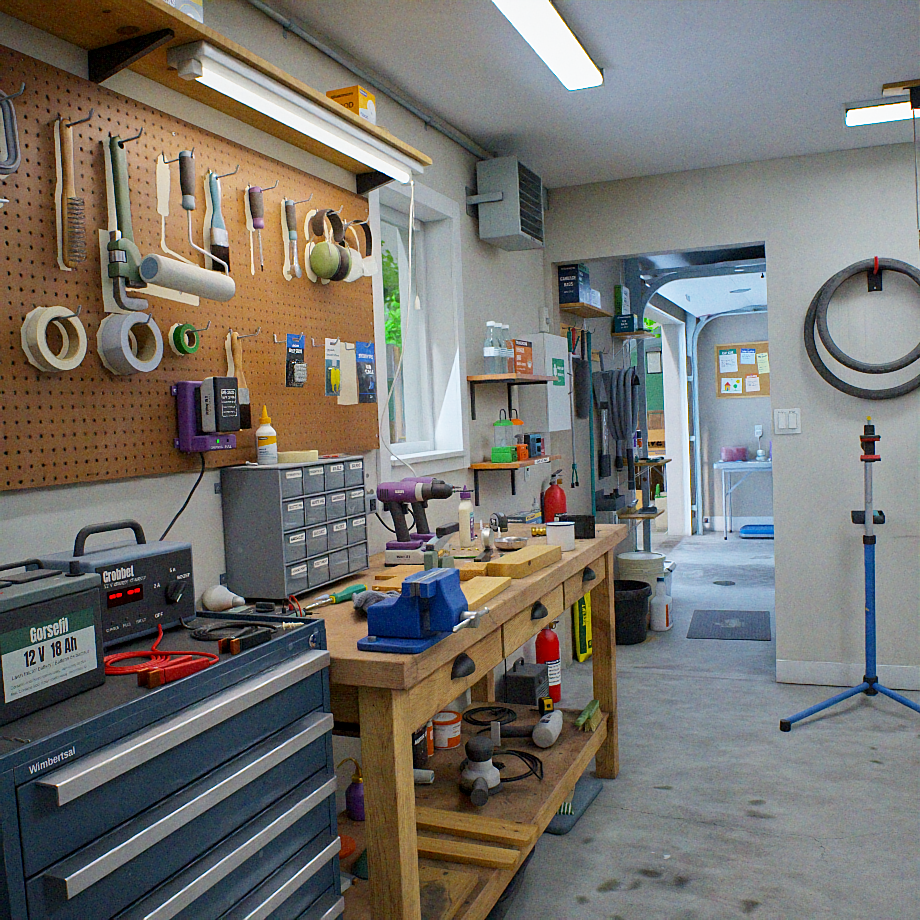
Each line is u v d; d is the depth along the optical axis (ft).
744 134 11.845
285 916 4.607
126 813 3.584
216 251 6.429
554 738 9.158
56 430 5.161
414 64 9.043
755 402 29.342
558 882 8.027
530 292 13.887
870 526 12.050
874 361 12.736
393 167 8.125
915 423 12.574
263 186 7.154
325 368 7.614
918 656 12.727
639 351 20.489
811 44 8.842
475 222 11.761
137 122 5.821
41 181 5.080
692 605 19.051
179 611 5.032
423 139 10.278
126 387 5.699
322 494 7.065
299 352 7.236
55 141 5.176
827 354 12.978
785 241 13.107
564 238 14.397
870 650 12.118
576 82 9.205
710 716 12.185
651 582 18.015
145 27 5.241
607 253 14.143
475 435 11.585
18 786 3.107
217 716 3.976
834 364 12.949
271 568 6.572
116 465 5.603
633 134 11.700
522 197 12.319
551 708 10.159
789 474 13.283
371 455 8.944
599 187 14.128
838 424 12.976
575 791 9.768
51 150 5.150
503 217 11.346
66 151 5.163
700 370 29.968
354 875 6.753
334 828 5.093
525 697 11.772
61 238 5.215
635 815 9.304
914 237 12.432
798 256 13.050
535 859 8.474
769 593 19.856
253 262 7.012
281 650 4.652
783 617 13.432
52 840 3.229
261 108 6.242
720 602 19.204
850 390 12.686
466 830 7.305
